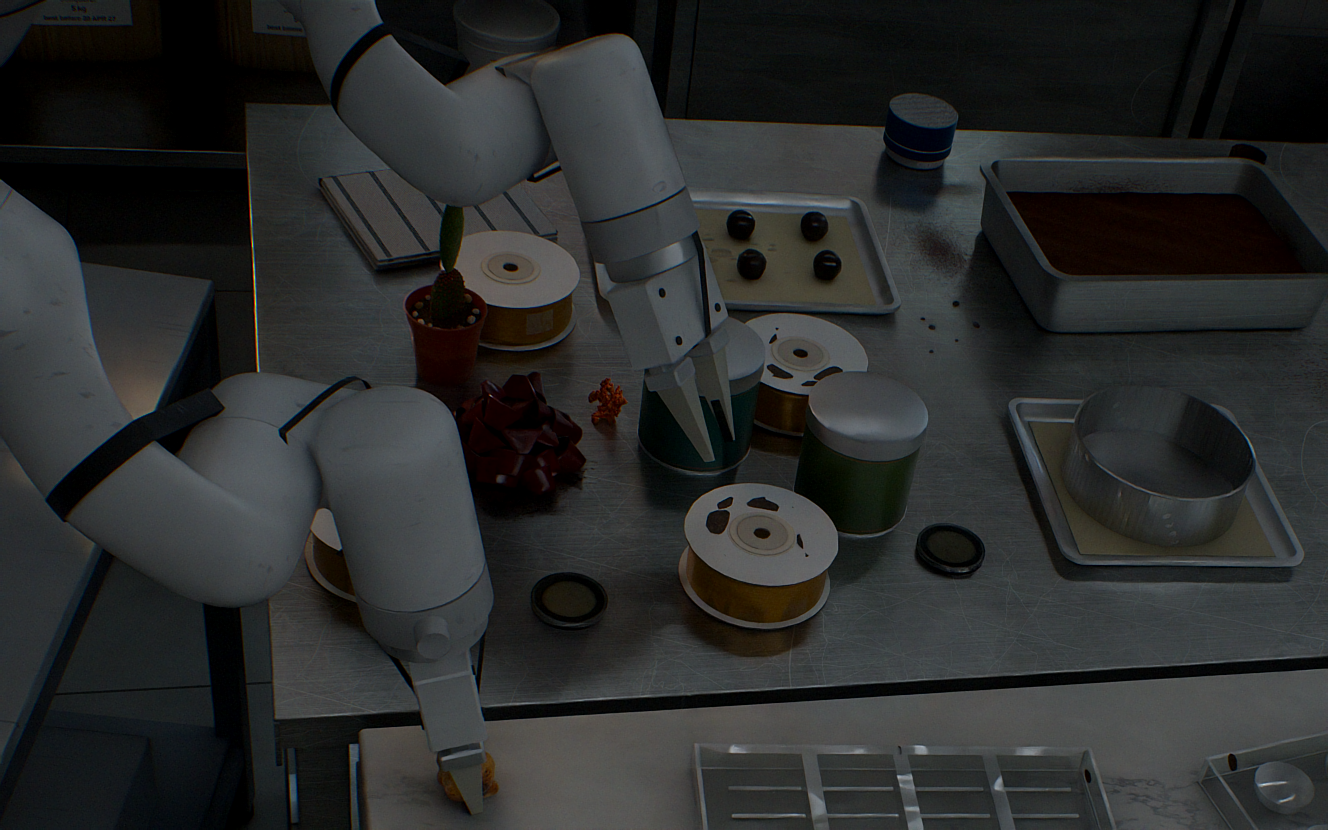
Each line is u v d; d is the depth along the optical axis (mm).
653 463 1444
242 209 3183
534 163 1231
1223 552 1491
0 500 1504
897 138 1835
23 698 1362
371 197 1618
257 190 1613
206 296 1750
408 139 1181
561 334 1541
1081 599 1422
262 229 1573
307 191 1626
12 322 890
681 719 1253
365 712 1206
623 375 1519
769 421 1499
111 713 2337
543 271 1530
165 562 932
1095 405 1543
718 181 1767
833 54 3098
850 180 1815
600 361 1527
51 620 1421
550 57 1186
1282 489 1575
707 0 2974
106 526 917
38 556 1467
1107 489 1467
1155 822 1266
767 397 1484
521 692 1244
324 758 1269
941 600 1391
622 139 1192
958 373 1610
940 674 1332
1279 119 3724
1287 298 1730
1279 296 1725
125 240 3058
